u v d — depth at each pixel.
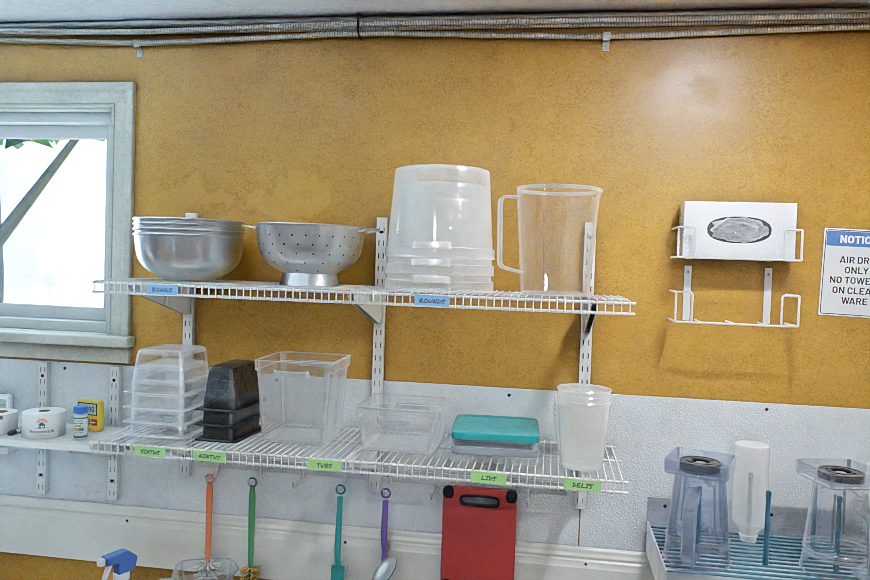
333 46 1.890
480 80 1.834
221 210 1.948
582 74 1.796
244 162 1.935
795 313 1.735
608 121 1.789
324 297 1.910
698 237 1.688
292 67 1.908
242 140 1.934
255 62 1.923
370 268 1.890
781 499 1.747
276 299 1.604
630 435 1.797
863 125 1.702
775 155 1.733
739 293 1.753
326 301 1.587
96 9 1.881
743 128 1.742
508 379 1.842
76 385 2.022
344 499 1.913
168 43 1.939
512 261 1.833
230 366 1.716
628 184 1.786
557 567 1.817
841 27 1.679
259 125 1.926
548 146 1.813
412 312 1.876
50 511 2.029
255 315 1.941
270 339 1.936
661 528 1.760
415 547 1.872
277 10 1.843
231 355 1.954
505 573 1.809
